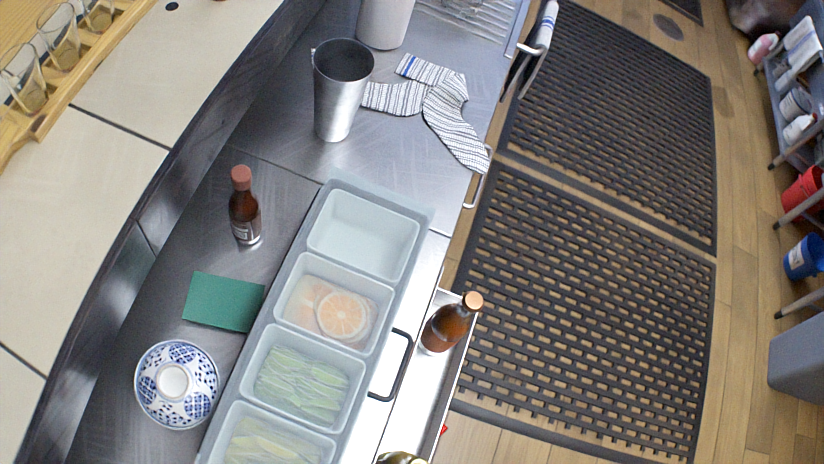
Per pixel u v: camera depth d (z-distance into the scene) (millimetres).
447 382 909
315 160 881
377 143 924
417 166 922
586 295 1839
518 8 1203
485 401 1598
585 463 1572
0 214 483
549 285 1817
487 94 1036
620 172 2133
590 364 1721
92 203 524
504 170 1988
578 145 2139
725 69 2778
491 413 1574
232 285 739
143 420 637
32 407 410
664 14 2850
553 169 2048
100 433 609
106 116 574
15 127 511
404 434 873
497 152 2028
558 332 1759
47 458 430
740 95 2700
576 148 2130
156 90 606
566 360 1720
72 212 513
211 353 706
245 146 862
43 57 562
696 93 2544
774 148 2577
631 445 1631
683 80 2562
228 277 760
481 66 1068
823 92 2033
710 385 1803
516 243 1862
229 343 719
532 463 1539
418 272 836
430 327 863
